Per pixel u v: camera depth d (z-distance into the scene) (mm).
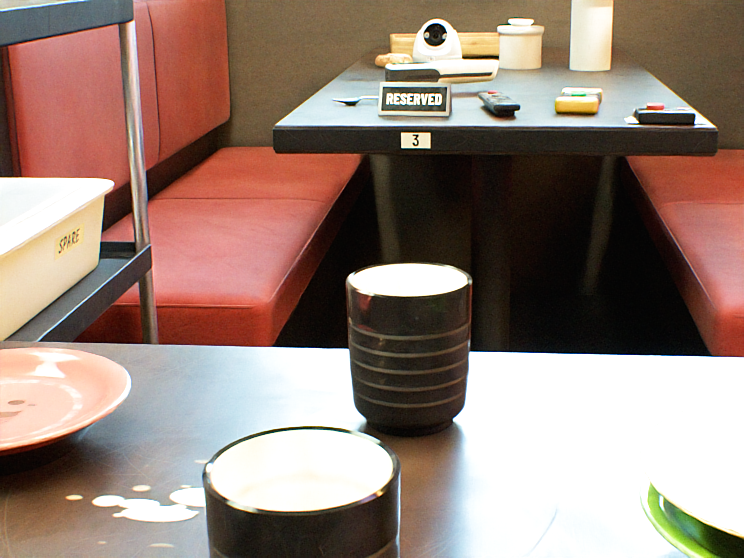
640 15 3078
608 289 3317
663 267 2789
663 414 652
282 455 432
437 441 620
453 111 1890
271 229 2265
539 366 730
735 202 2460
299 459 434
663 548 506
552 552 504
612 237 3270
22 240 1357
